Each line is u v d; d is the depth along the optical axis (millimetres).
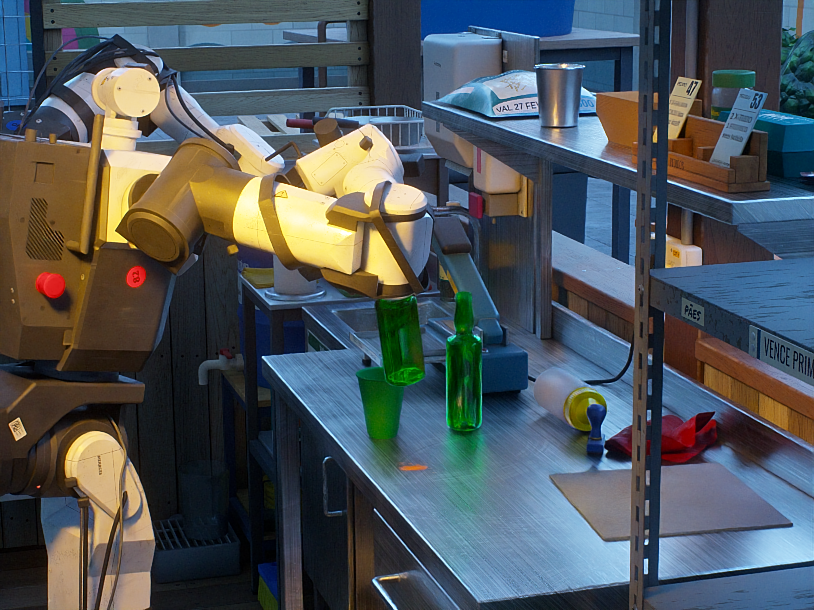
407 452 2738
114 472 2388
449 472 2637
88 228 2240
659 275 2004
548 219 3412
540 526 2398
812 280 1967
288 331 4477
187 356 4845
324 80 6194
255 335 4342
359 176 2280
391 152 2317
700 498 2495
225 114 4764
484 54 3622
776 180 2290
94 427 2391
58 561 2480
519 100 3049
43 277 2239
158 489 4902
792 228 2200
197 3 4680
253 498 4430
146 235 2184
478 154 3569
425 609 2376
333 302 4031
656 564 2129
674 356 3052
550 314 3456
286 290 4040
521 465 2666
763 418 2654
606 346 3202
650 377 2073
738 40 2860
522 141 2820
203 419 4896
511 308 3704
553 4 6186
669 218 3031
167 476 4902
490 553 2299
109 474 2383
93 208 2241
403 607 2486
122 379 2434
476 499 2513
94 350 2321
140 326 2355
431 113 3287
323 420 2919
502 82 3113
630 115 2599
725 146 2246
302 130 6787
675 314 1949
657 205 2029
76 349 2302
